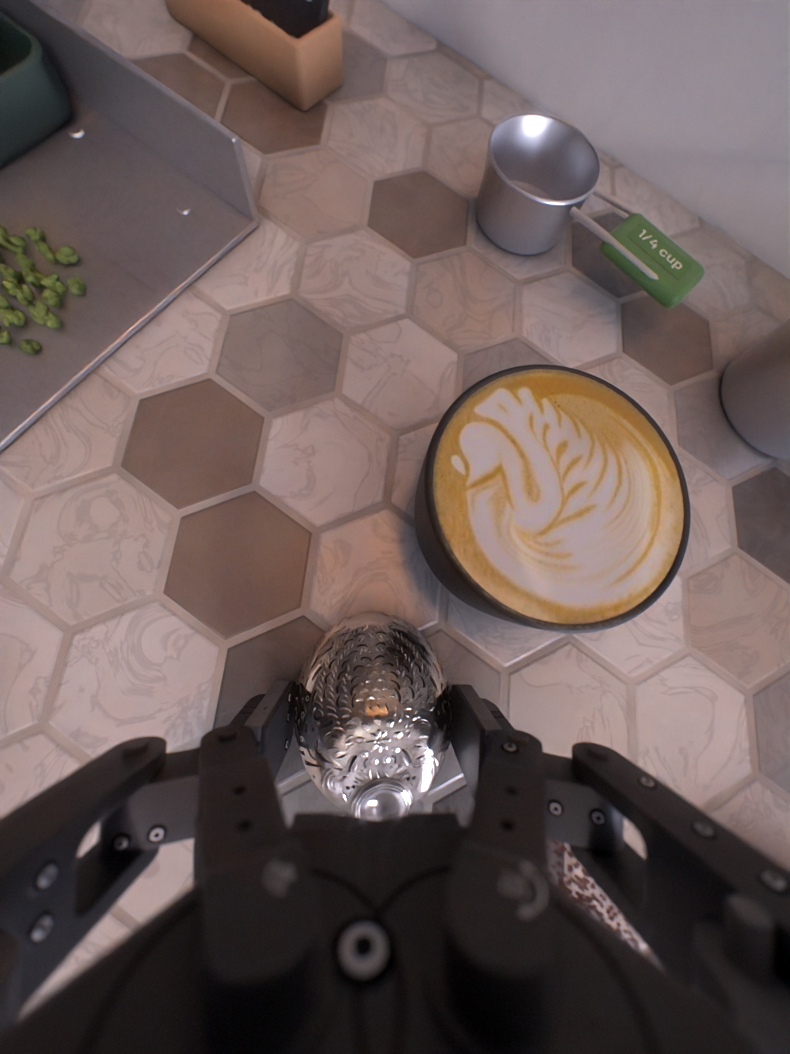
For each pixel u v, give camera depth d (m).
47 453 0.149
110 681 0.135
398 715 0.113
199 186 0.180
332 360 0.173
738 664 0.165
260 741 0.097
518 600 0.101
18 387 0.150
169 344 0.165
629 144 0.216
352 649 0.125
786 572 0.177
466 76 0.223
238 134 0.194
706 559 0.174
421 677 0.123
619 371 0.190
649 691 0.157
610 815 0.082
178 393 0.161
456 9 0.213
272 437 0.162
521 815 0.060
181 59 0.200
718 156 0.199
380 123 0.207
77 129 0.178
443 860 0.057
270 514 0.155
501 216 0.182
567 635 0.158
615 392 0.119
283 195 0.189
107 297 0.163
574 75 0.207
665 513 0.112
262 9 0.191
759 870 0.057
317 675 0.123
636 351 0.194
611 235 0.169
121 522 0.147
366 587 0.153
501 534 0.105
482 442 0.110
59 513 0.145
